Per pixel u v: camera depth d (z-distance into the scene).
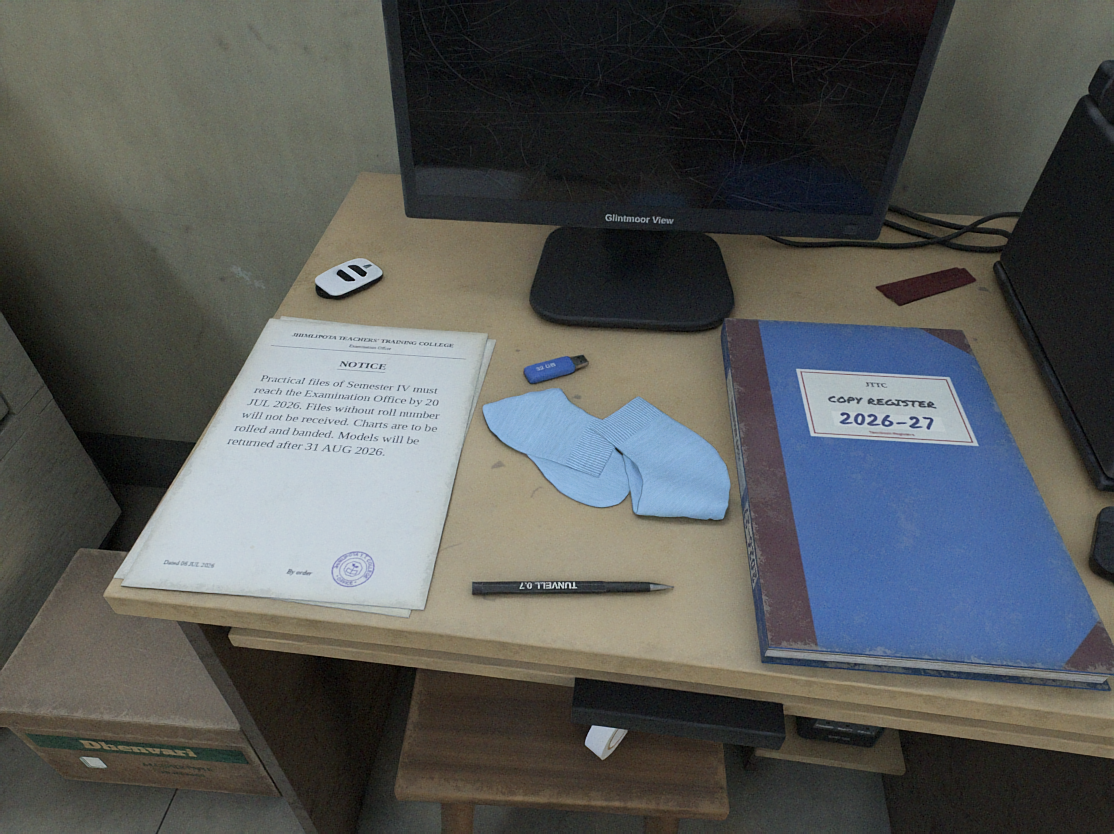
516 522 0.590
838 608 0.518
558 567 0.563
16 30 0.948
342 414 0.665
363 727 1.113
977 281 0.817
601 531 0.586
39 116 1.024
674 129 0.679
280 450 0.635
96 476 1.354
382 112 0.960
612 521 0.592
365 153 1.001
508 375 0.706
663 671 0.523
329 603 0.539
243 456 0.631
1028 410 0.683
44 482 1.233
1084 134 0.675
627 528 0.588
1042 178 0.735
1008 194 0.938
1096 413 0.618
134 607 0.550
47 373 1.372
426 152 0.708
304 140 0.999
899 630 0.507
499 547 0.574
